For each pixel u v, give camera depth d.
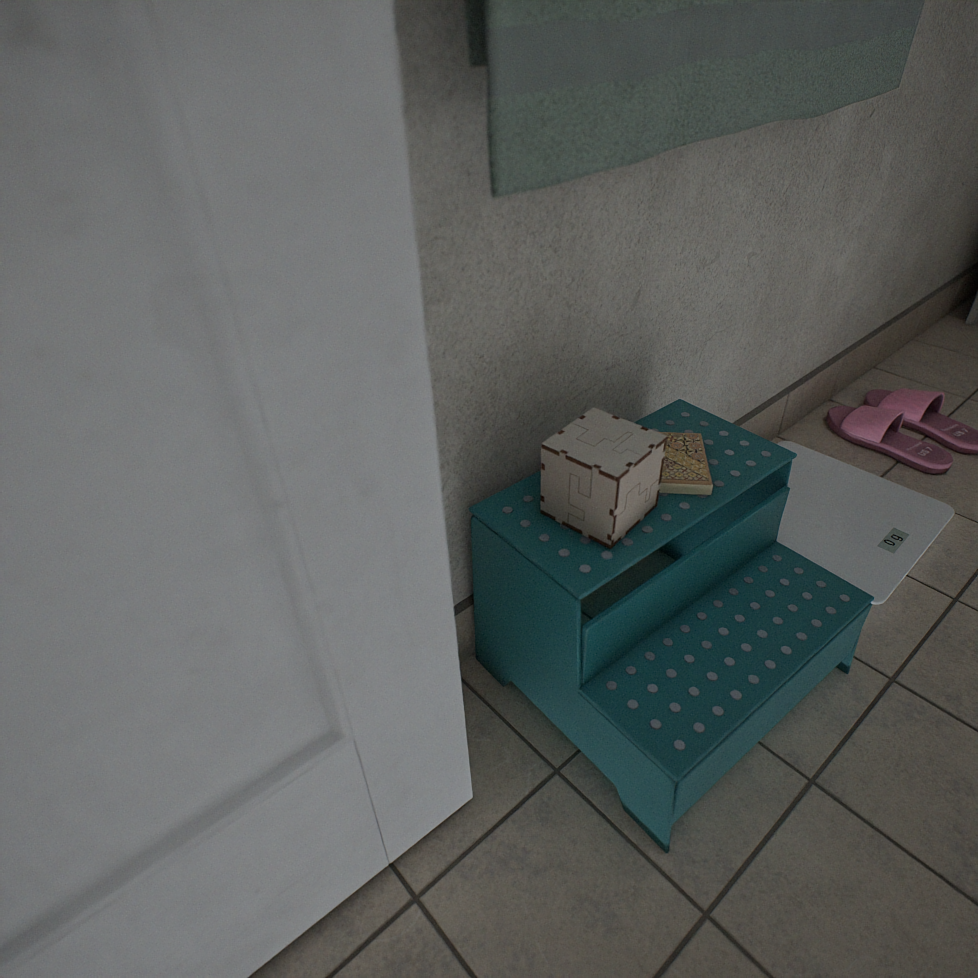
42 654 0.351
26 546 0.321
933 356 1.549
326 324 0.366
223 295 0.325
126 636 0.378
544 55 0.479
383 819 0.645
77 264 0.282
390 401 0.418
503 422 0.759
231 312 0.331
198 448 0.359
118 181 0.283
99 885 0.461
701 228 0.848
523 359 0.734
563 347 0.771
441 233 0.590
